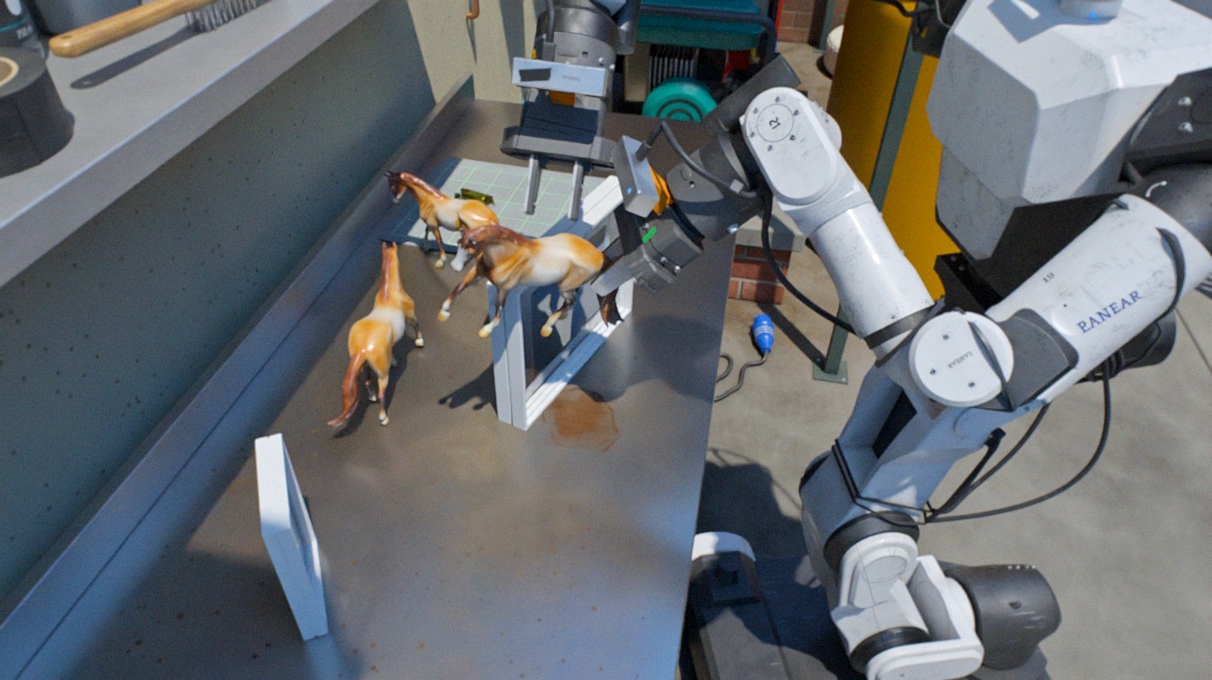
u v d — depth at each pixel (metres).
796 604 1.620
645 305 1.211
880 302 0.712
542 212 1.408
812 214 0.731
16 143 0.519
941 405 1.103
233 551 0.867
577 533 0.891
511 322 0.906
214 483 0.938
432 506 0.917
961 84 0.856
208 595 0.826
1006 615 1.419
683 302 1.218
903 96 1.857
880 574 1.178
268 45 0.712
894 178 2.475
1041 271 0.680
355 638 0.791
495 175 1.508
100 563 0.844
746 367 2.405
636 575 0.851
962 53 0.847
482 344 1.137
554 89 0.775
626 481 0.949
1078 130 0.724
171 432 0.927
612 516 0.909
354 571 0.850
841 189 0.715
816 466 1.259
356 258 1.297
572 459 0.974
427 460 0.970
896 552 1.151
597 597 0.830
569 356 1.096
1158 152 0.645
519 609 0.818
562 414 1.032
